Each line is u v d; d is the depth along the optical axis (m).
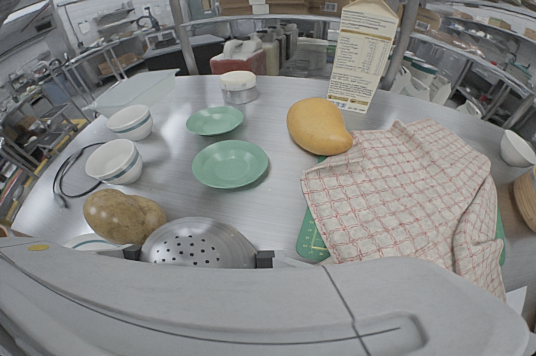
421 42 2.276
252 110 0.320
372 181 0.216
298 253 0.170
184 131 0.291
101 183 0.231
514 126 1.177
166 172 0.240
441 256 0.149
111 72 2.386
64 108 1.138
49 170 0.255
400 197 0.198
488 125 0.315
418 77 0.743
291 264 0.082
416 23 0.548
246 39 0.500
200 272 0.059
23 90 2.653
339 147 0.205
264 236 0.185
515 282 0.094
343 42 0.204
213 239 0.100
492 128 0.308
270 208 0.204
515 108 1.121
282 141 0.268
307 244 0.175
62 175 0.242
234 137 0.276
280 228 0.190
